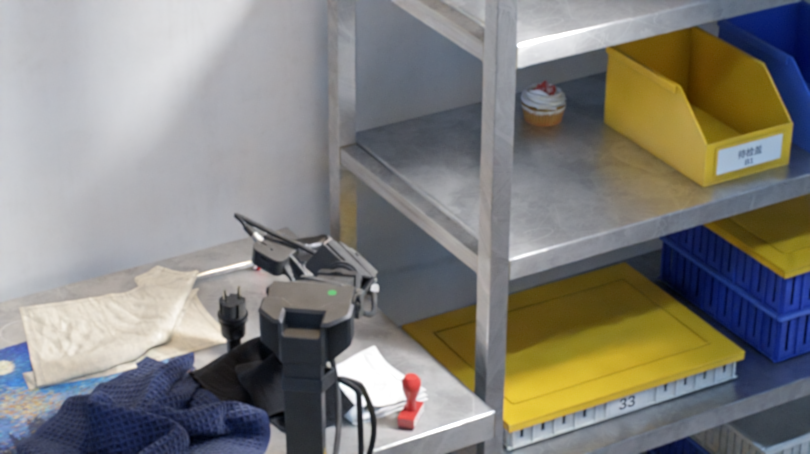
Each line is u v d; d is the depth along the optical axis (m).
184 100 2.870
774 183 2.820
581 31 2.526
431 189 2.800
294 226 3.063
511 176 2.567
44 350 2.707
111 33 2.766
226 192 2.974
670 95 2.824
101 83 2.791
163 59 2.825
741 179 2.830
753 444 3.156
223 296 2.666
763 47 2.936
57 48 2.734
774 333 3.044
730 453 3.228
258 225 2.520
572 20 2.551
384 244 3.167
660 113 2.856
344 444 2.519
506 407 2.863
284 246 2.516
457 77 3.101
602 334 3.038
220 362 2.640
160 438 2.457
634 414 2.943
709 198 2.779
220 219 2.988
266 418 2.516
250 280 2.879
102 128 2.822
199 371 2.637
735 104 2.944
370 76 3.018
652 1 2.608
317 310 2.109
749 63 2.892
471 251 2.652
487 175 2.562
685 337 3.031
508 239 2.609
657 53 2.982
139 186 2.893
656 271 3.313
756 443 3.155
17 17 2.685
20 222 2.819
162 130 2.873
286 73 2.939
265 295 2.842
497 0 2.440
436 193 2.789
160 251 2.958
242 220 2.522
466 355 2.984
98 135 2.824
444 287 3.268
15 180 2.787
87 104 2.794
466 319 3.075
